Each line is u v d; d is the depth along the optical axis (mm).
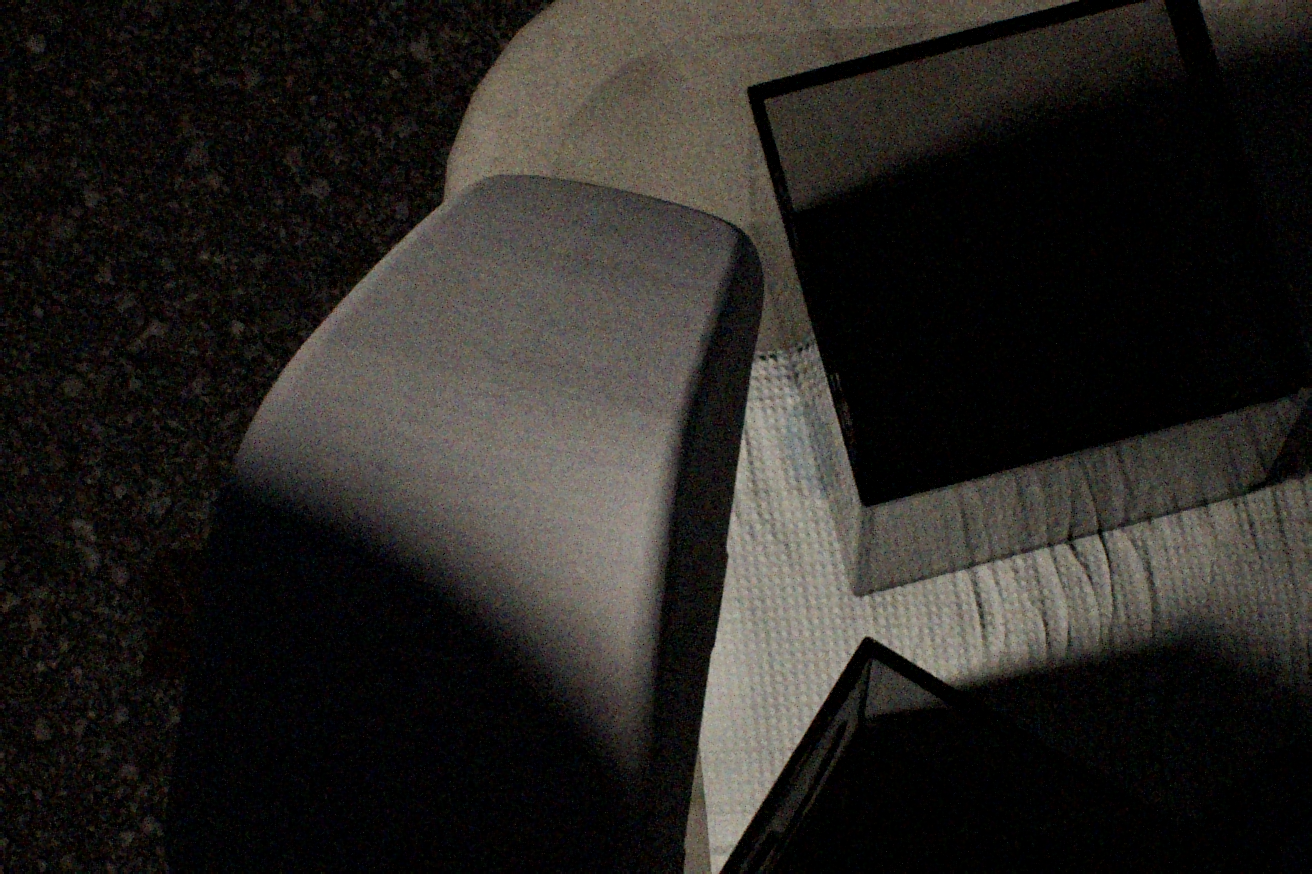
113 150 1364
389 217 1356
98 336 1349
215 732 408
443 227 429
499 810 402
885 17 726
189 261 1354
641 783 398
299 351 408
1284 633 697
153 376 1345
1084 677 696
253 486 398
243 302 1350
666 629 392
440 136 1363
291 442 399
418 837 406
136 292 1352
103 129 1366
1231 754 692
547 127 723
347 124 1364
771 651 697
